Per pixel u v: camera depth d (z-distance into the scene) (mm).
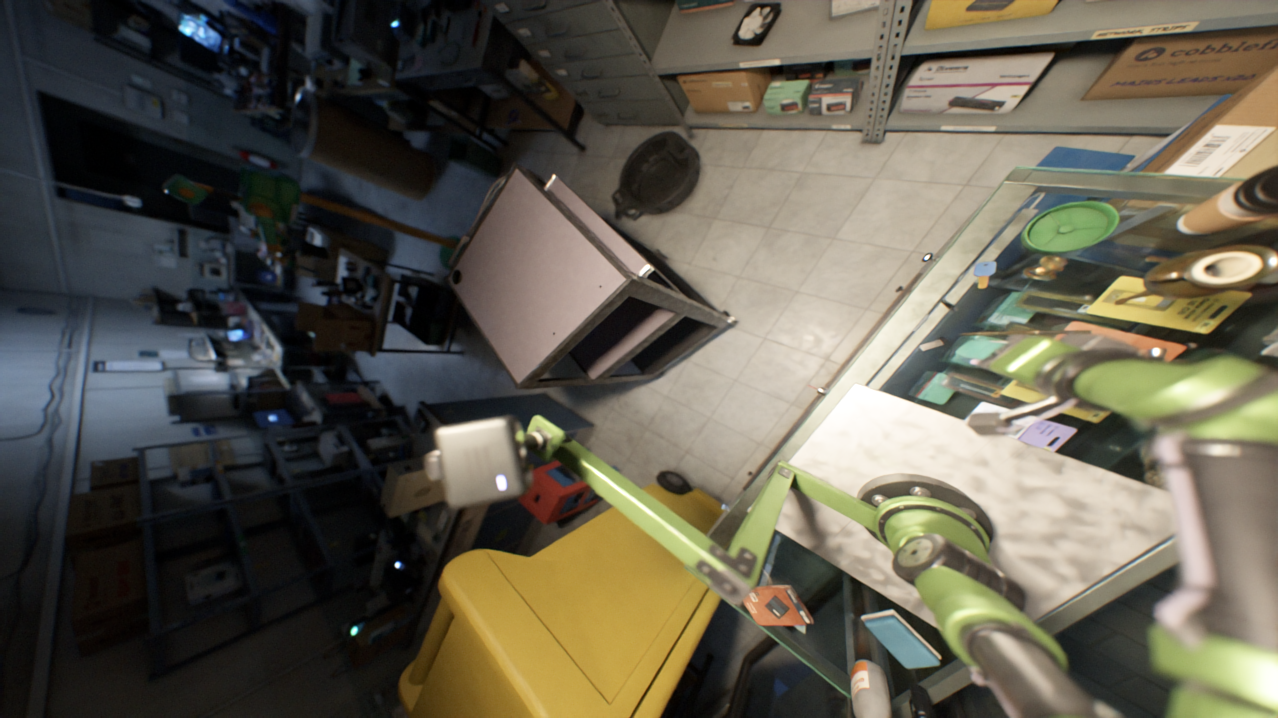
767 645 1587
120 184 5744
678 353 1633
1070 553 477
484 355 2884
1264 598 150
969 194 1168
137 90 4094
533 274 954
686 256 1778
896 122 1177
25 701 1446
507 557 1013
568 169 2207
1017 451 500
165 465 2685
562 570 1033
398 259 3694
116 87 4026
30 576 1823
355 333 2315
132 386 3389
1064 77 963
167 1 3241
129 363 3689
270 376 3787
